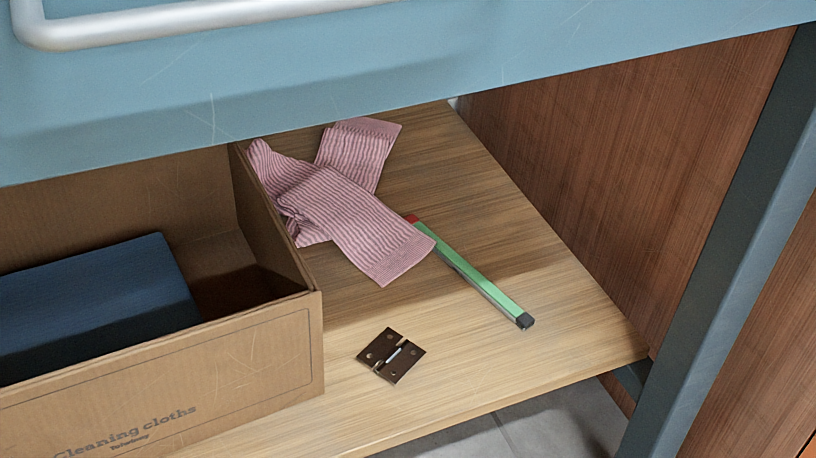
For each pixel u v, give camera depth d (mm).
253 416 693
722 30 419
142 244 769
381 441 691
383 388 730
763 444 739
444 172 976
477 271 835
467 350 767
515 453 910
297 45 321
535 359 763
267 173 940
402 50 343
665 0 388
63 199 750
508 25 358
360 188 911
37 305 707
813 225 625
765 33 624
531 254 872
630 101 800
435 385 735
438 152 1006
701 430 822
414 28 338
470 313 803
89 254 755
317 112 346
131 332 687
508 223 909
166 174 784
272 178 942
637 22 390
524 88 990
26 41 244
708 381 713
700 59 696
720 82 680
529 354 768
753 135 555
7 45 275
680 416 740
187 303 715
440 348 768
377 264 843
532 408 957
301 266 649
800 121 515
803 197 565
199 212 833
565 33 375
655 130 774
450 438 921
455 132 1041
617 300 908
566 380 757
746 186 572
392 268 839
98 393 586
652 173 794
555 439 927
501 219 914
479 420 941
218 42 306
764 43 627
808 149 526
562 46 380
